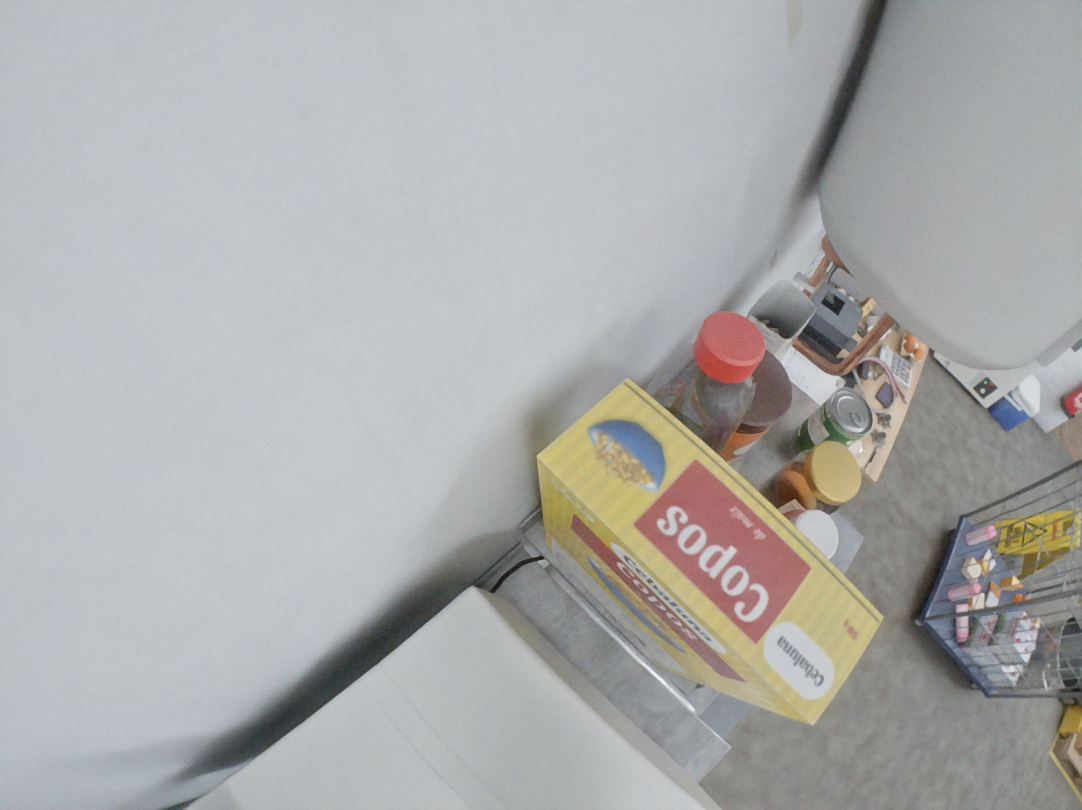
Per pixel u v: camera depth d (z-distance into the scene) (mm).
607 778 214
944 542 1613
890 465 1855
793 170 317
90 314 55
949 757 1063
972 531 1463
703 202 228
